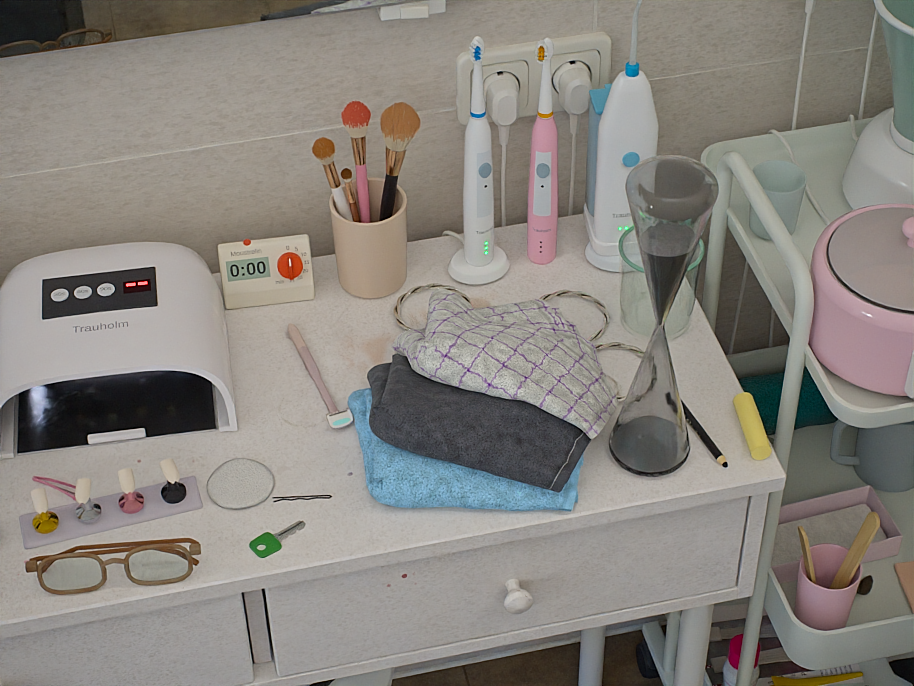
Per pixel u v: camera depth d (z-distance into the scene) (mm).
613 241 1691
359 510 1491
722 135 1809
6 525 1486
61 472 1530
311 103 1668
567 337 1589
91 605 1423
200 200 1714
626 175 1637
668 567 1579
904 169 1643
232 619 1491
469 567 1516
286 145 1694
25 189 1660
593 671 2216
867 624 1699
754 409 1544
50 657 1471
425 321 1662
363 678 1731
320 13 1569
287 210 1746
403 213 1635
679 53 1726
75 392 1597
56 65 1578
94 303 1543
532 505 1477
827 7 1730
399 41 1644
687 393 1585
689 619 1692
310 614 1510
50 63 1576
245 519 1486
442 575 1515
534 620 1587
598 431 1488
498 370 1493
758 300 1982
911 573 1812
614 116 1596
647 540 1546
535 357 1519
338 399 1588
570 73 1682
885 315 1467
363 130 1628
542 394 1485
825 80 1791
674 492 1499
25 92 1590
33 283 1572
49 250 1713
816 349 1546
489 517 1482
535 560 1530
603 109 1629
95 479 1523
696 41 1721
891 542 1821
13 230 1688
